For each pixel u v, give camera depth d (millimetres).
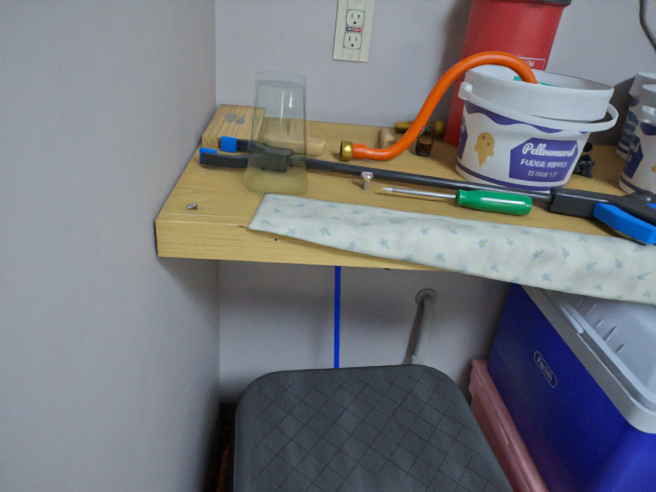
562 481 935
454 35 935
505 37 795
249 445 744
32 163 269
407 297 1233
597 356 844
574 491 897
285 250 549
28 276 271
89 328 365
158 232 526
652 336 768
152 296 547
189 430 857
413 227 549
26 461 280
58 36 291
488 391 1217
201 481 1057
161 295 590
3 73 237
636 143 747
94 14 342
